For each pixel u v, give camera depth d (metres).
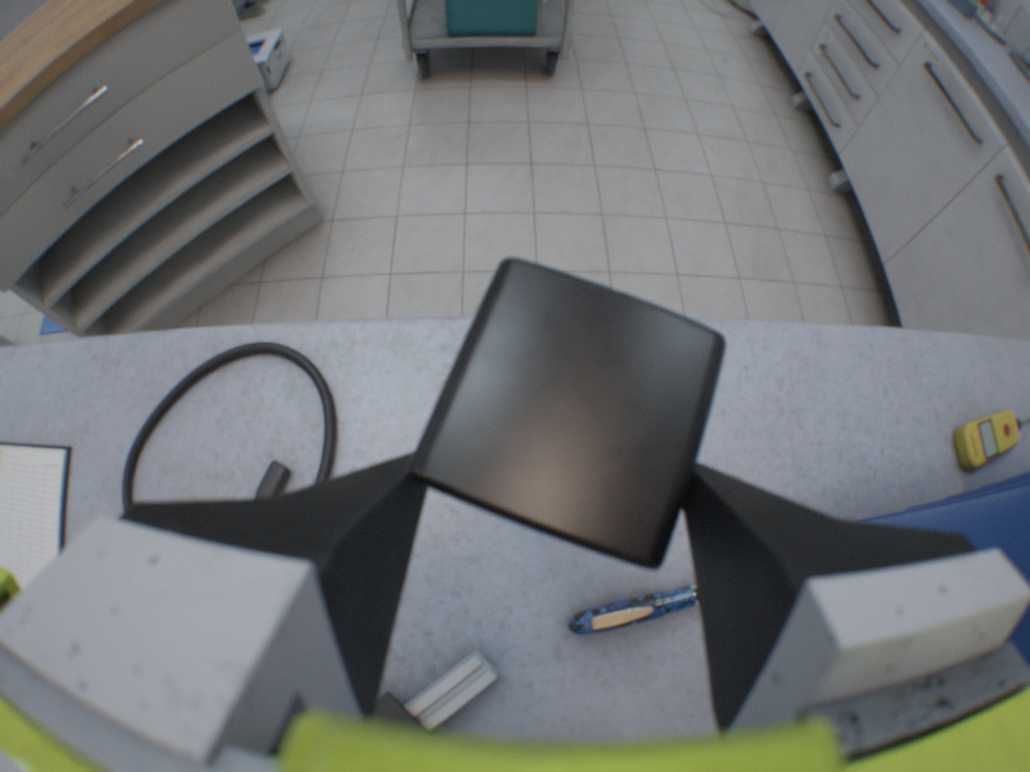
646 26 1.792
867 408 0.331
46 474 0.294
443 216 1.425
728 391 0.333
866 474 0.315
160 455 0.311
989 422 0.309
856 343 0.348
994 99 0.640
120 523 0.055
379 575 0.077
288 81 1.649
